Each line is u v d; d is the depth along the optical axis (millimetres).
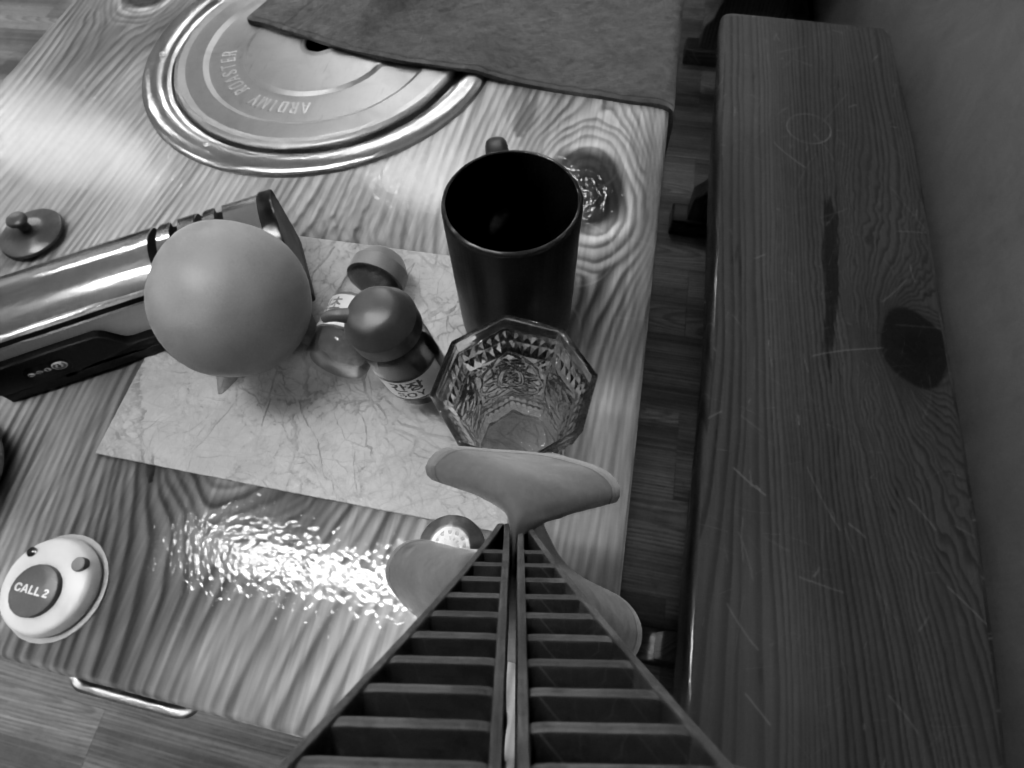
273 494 380
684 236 1369
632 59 559
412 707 95
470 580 137
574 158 507
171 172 518
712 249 810
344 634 340
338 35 581
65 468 393
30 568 345
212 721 948
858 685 559
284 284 336
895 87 943
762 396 702
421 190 496
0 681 984
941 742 535
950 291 800
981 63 801
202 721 949
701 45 1598
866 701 553
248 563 360
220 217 417
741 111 928
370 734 86
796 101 935
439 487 375
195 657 337
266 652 337
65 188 515
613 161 504
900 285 767
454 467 190
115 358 417
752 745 541
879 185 848
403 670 103
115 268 386
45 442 402
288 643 339
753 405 697
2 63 1786
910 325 739
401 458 385
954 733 538
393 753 87
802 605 594
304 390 411
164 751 930
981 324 725
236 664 334
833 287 769
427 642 112
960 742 534
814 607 593
